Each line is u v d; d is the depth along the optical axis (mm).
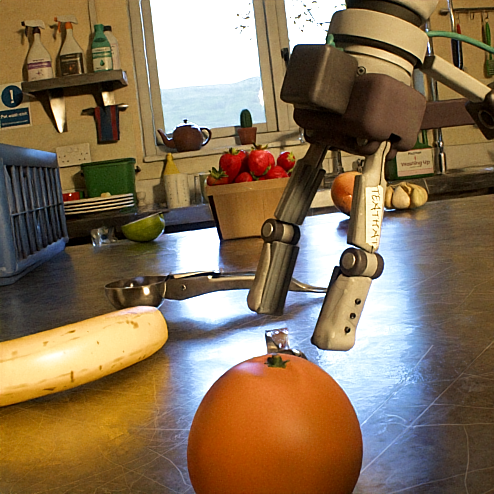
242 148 2734
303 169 295
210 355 360
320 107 271
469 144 2848
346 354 332
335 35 273
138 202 2666
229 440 153
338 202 1042
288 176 935
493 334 332
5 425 279
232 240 937
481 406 242
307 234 902
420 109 266
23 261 776
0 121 2640
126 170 2478
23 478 223
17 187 808
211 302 507
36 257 849
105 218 2086
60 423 276
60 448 248
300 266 632
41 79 2505
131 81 2680
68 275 763
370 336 359
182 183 2487
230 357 351
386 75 254
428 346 327
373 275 266
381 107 253
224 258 754
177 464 225
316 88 251
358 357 324
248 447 152
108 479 217
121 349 324
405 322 379
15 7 2593
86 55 2648
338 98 258
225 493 153
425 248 652
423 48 267
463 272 506
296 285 474
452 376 279
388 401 261
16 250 750
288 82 263
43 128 2663
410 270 542
